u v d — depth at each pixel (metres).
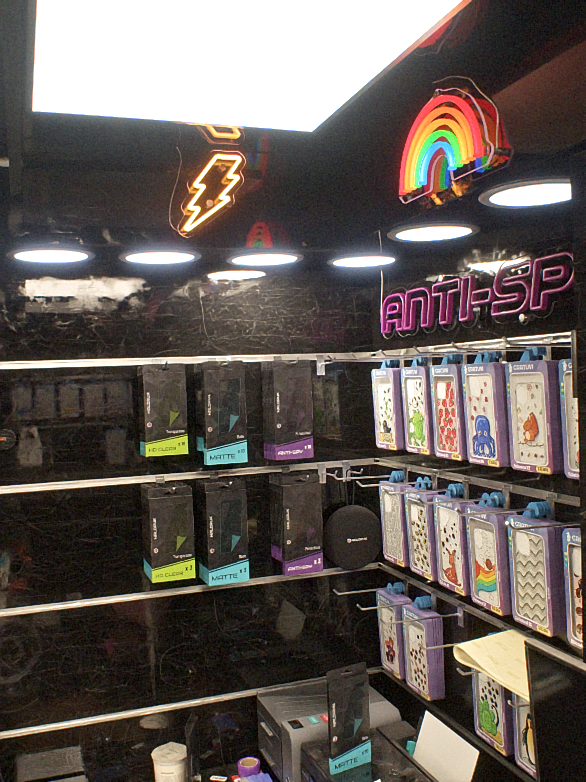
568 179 1.134
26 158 1.496
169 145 1.587
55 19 0.992
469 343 1.594
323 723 1.719
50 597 1.763
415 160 1.307
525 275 1.357
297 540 1.847
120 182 1.559
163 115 1.377
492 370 1.415
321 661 1.997
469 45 1.146
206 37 1.067
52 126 1.438
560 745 0.910
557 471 1.299
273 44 1.098
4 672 1.729
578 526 1.297
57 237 1.518
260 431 1.934
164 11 0.985
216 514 1.778
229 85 1.248
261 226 1.663
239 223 1.647
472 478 1.622
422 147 1.273
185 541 1.731
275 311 1.944
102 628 1.804
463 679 1.668
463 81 1.203
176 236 1.600
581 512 0.988
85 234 1.537
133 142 1.557
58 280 1.763
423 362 1.754
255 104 1.340
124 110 1.343
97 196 1.544
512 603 1.407
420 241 1.618
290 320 1.958
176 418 1.764
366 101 1.372
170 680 1.861
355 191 1.606
